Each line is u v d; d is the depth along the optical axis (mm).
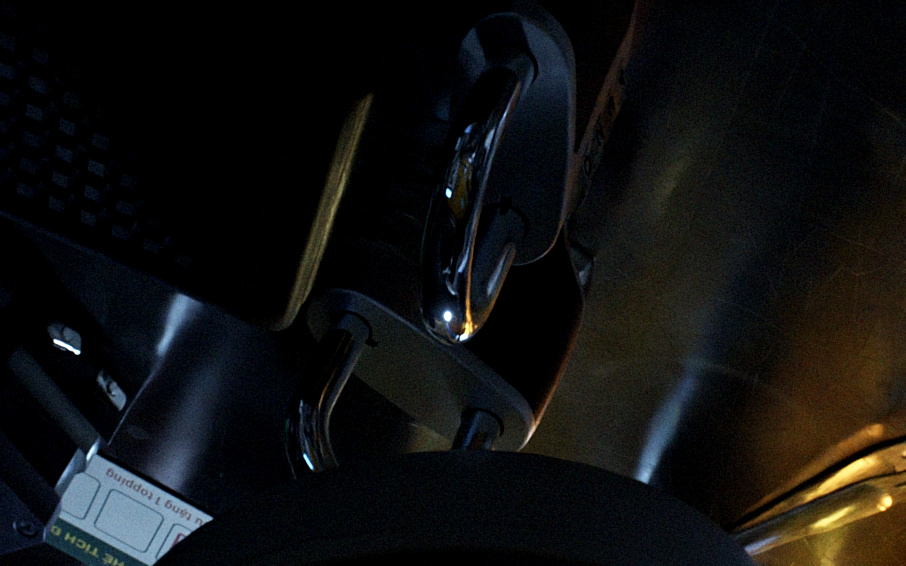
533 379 303
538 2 242
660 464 380
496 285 252
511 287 312
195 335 400
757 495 377
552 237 266
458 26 316
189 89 338
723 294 340
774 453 366
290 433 272
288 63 331
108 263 392
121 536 466
